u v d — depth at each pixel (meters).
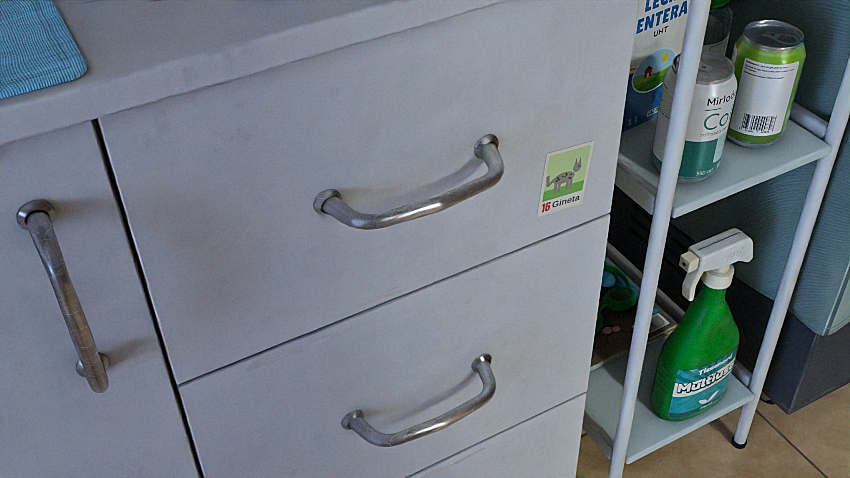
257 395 0.728
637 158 0.949
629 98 0.956
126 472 0.705
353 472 0.849
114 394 0.655
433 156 0.675
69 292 0.537
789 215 1.078
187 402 0.695
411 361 0.798
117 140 0.545
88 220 0.566
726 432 1.304
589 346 0.923
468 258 0.758
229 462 0.757
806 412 1.327
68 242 0.568
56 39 0.536
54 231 0.541
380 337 0.760
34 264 0.565
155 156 0.564
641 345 0.999
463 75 0.646
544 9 0.648
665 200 0.872
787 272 1.079
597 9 0.672
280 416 0.755
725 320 1.094
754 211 1.119
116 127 0.540
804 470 1.255
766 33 0.906
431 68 0.629
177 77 0.528
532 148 0.721
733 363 1.162
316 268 0.681
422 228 0.712
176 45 0.535
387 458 0.862
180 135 0.564
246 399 0.724
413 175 0.676
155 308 0.630
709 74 0.854
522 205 0.754
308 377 0.745
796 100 1.014
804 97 1.004
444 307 0.779
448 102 0.653
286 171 0.618
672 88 0.860
